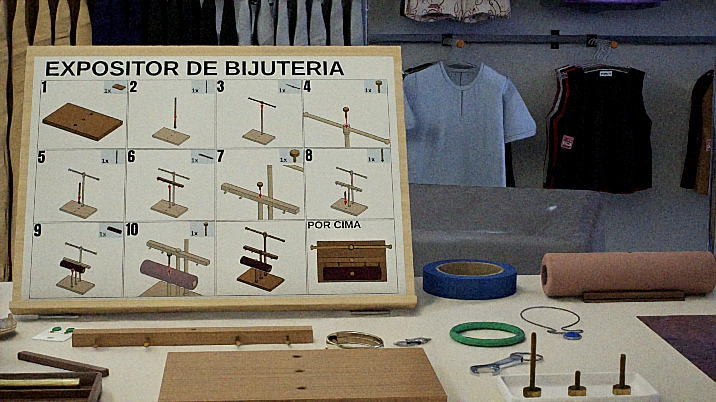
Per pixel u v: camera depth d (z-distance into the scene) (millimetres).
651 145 5565
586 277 1472
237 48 1514
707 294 1517
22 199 1426
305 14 3393
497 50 5438
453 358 1245
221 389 1084
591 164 5263
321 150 1476
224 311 1405
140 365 1214
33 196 1427
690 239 5649
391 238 1444
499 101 5081
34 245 1407
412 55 5409
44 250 1406
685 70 5526
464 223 3139
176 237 1424
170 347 1277
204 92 1490
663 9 5475
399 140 1489
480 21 5412
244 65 1506
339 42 3405
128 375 1182
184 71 1497
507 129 5111
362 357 1183
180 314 1409
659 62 5510
